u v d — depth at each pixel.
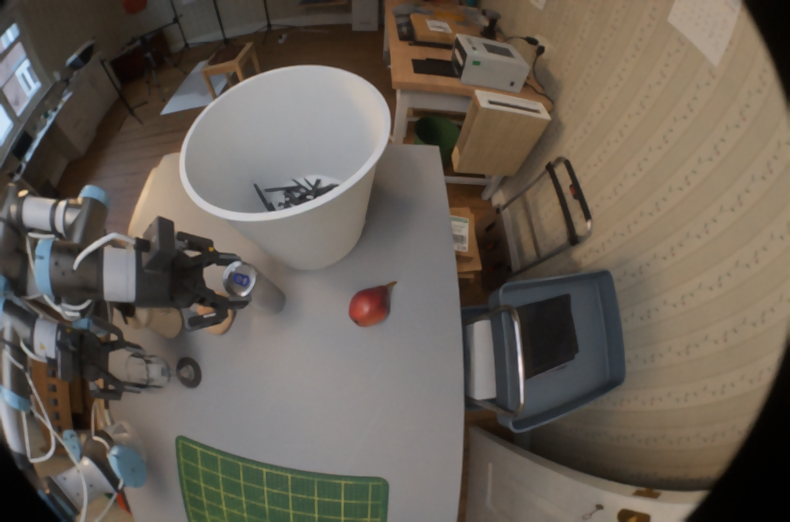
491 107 0.818
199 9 2.256
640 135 0.478
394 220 0.583
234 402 0.392
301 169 0.602
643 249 0.491
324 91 0.433
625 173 0.564
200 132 0.347
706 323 0.216
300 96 0.446
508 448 0.633
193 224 0.562
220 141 0.400
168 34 2.438
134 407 0.337
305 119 0.491
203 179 0.350
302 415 0.394
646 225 0.483
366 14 2.456
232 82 2.166
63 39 0.978
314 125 0.503
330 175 0.619
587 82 0.670
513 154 1.023
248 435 0.362
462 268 1.065
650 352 0.389
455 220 1.098
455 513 0.285
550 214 1.000
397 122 1.069
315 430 0.381
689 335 0.265
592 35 0.563
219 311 0.294
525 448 0.824
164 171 0.638
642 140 0.473
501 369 0.499
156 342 0.425
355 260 0.539
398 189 0.620
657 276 0.426
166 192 0.604
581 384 0.490
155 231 0.204
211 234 0.553
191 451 0.318
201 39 2.681
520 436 0.898
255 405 0.394
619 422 0.399
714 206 0.232
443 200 0.610
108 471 0.116
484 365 0.717
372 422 0.394
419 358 0.453
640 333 0.450
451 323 0.484
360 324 0.440
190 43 2.557
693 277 0.293
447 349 0.460
